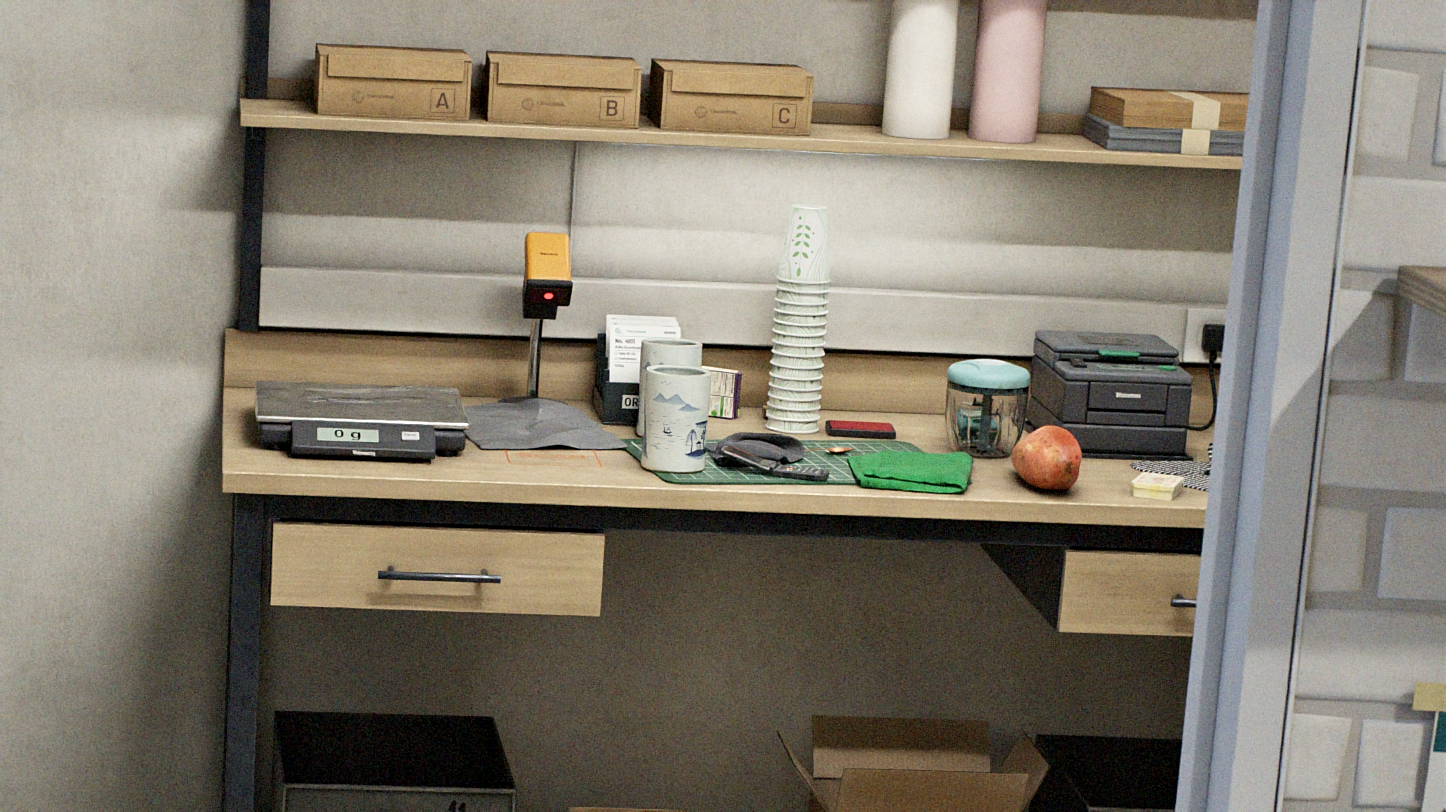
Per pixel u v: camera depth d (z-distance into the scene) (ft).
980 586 18.776
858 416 18.300
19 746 18.674
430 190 18.095
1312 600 7.406
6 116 17.877
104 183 17.988
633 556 18.623
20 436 18.276
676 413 16.542
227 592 18.540
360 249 18.147
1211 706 7.601
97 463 18.334
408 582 16.430
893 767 18.201
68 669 18.589
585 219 18.178
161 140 17.953
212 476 18.386
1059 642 18.877
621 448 17.186
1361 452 7.325
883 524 16.576
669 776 18.927
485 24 17.909
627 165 18.124
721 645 18.769
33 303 18.114
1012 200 18.286
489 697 18.762
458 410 17.065
